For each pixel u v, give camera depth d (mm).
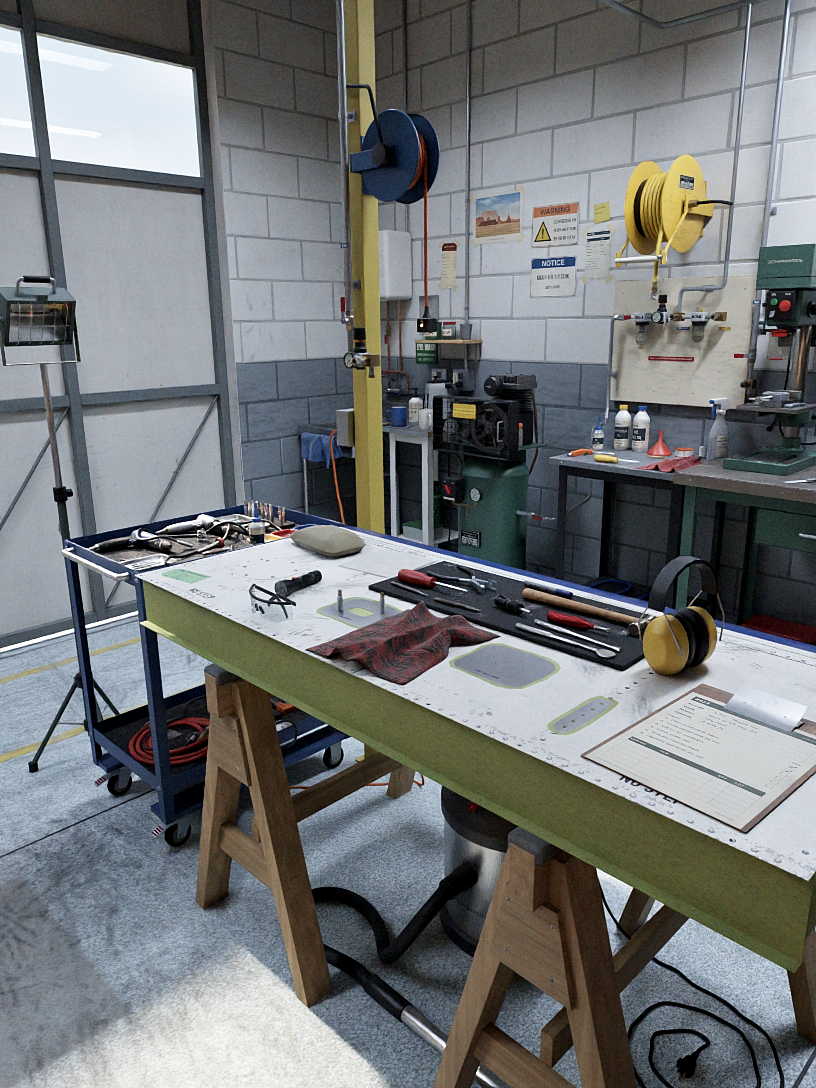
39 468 3538
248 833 2286
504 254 3806
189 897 2036
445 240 4044
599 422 3424
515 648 1431
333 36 4056
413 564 1912
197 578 1837
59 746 2768
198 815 2372
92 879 2106
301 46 3939
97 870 2140
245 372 4054
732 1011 1683
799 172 2844
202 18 3639
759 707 1182
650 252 3130
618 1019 1154
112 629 3811
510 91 3608
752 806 959
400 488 4645
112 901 2025
